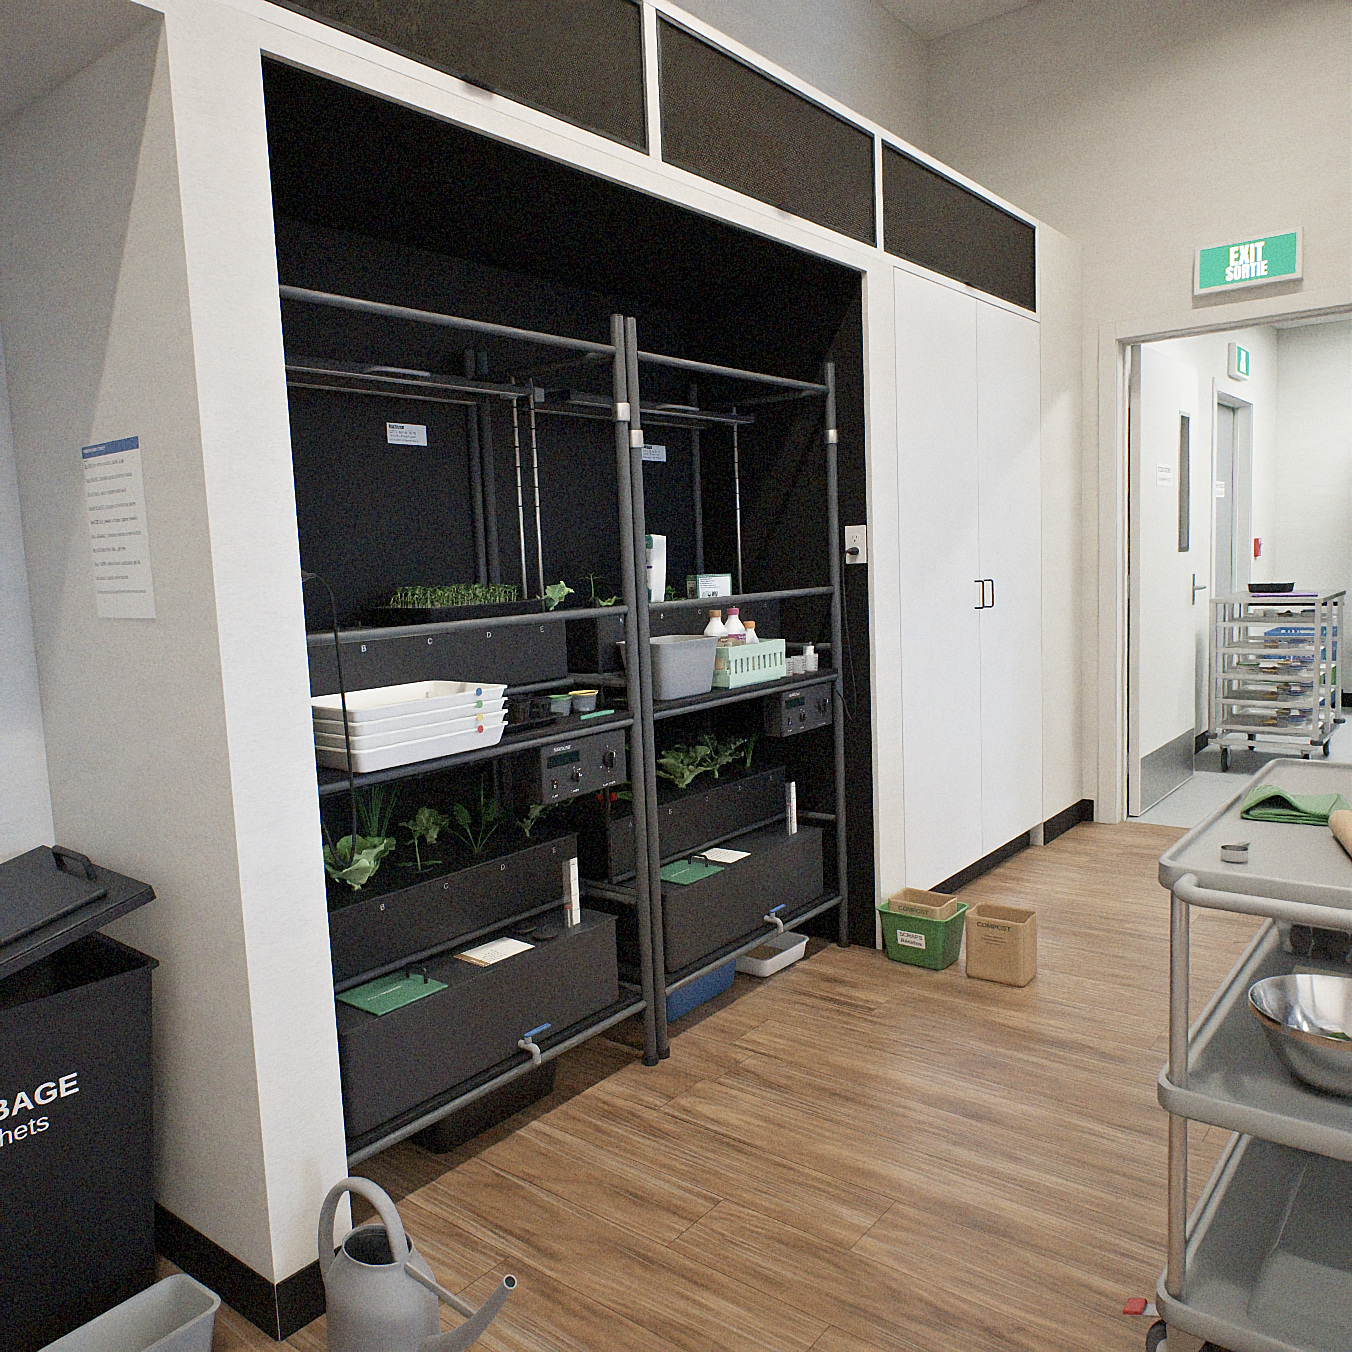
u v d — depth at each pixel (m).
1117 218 4.547
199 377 1.636
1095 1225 2.012
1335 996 1.643
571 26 2.235
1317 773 2.077
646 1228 2.058
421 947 2.376
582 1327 1.800
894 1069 2.644
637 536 2.610
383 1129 2.102
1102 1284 1.853
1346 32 3.989
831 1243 1.992
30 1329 1.729
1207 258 4.312
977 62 4.838
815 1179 2.196
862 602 3.333
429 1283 1.640
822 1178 2.198
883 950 3.427
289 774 1.777
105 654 1.923
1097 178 4.578
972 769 3.935
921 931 3.247
